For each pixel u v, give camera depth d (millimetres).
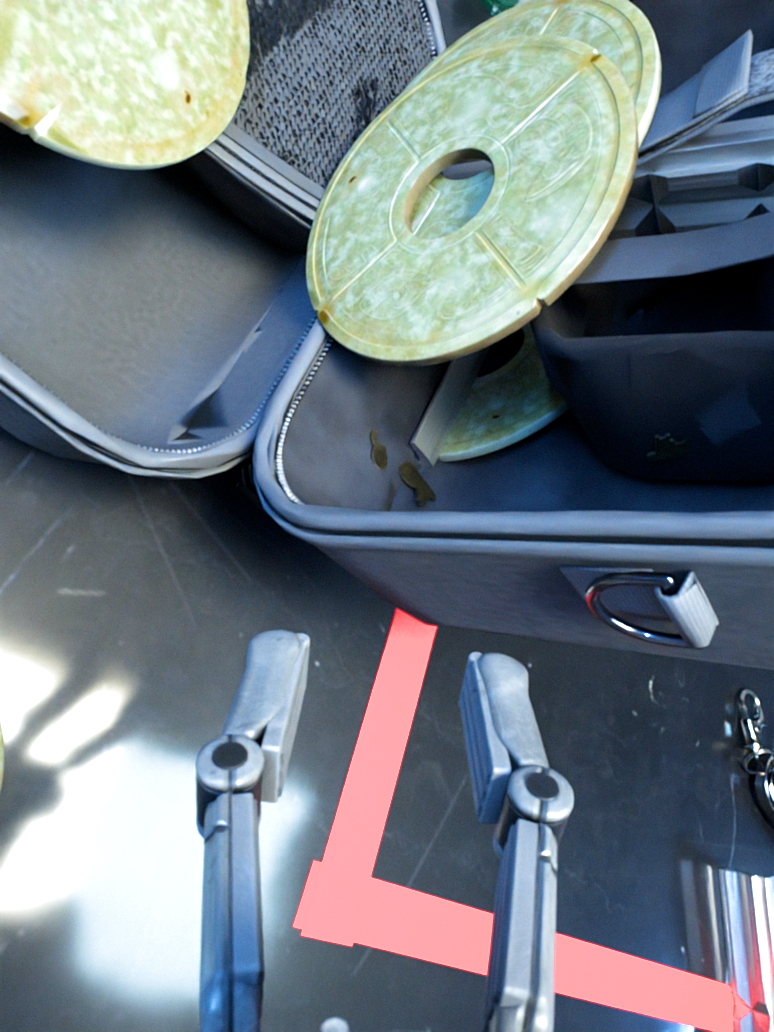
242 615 305
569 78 231
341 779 314
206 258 321
